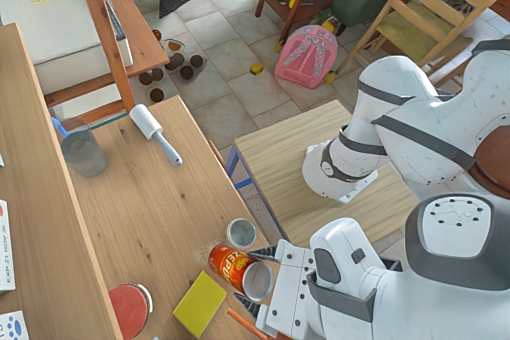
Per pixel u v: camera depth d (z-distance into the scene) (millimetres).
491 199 235
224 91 1859
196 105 1798
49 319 234
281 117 1776
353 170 635
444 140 428
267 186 783
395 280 241
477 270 201
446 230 233
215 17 2202
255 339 589
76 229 269
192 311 591
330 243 258
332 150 672
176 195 730
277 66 1858
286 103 1830
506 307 183
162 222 696
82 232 268
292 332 289
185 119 841
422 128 446
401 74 494
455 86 1947
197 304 597
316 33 1555
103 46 753
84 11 872
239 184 1416
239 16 2218
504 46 405
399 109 477
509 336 171
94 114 981
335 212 755
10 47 377
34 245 261
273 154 831
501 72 397
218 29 2139
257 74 1921
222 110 1786
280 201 764
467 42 1523
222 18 2199
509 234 208
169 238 679
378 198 777
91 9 648
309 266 319
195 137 813
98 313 237
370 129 575
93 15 663
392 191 789
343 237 269
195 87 1867
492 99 403
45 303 239
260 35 2123
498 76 399
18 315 229
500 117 410
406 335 209
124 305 504
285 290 323
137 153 783
